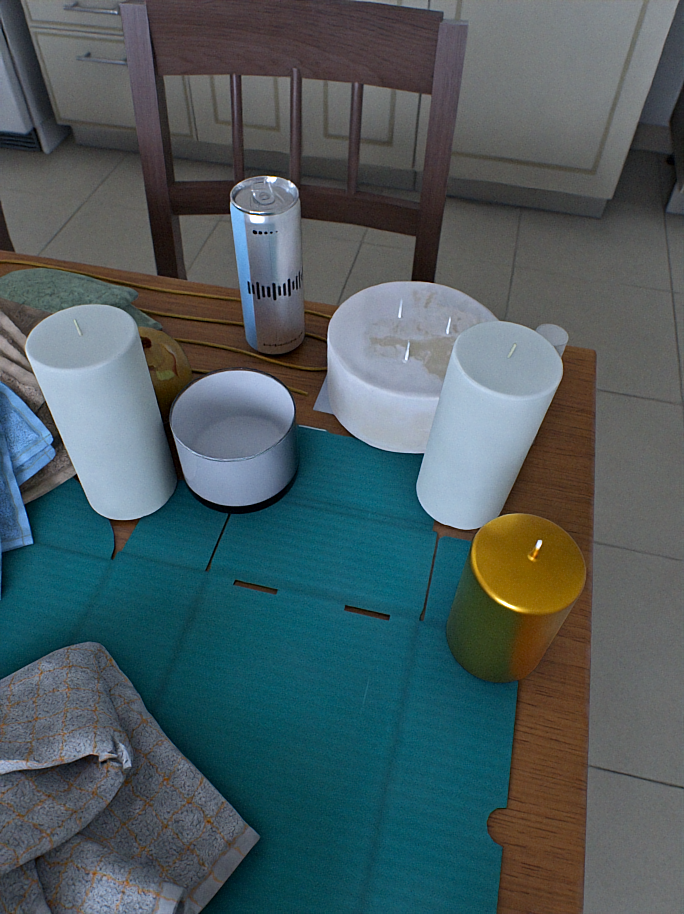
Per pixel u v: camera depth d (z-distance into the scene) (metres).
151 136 0.929
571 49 1.751
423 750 0.436
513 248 2.055
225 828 0.391
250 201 0.557
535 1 1.689
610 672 1.246
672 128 2.289
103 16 1.966
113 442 0.477
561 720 0.452
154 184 0.972
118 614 0.491
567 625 0.494
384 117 2.003
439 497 0.524
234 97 0.911
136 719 0.422
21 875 0.342
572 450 0.596
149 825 0.392
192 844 0.386
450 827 0.409
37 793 0.363
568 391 0.640
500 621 0.398
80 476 0.514
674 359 1.765
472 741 0.440
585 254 2.043
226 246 2.038
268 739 0.439
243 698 0.455
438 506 0.532
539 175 2.025
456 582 0.511
